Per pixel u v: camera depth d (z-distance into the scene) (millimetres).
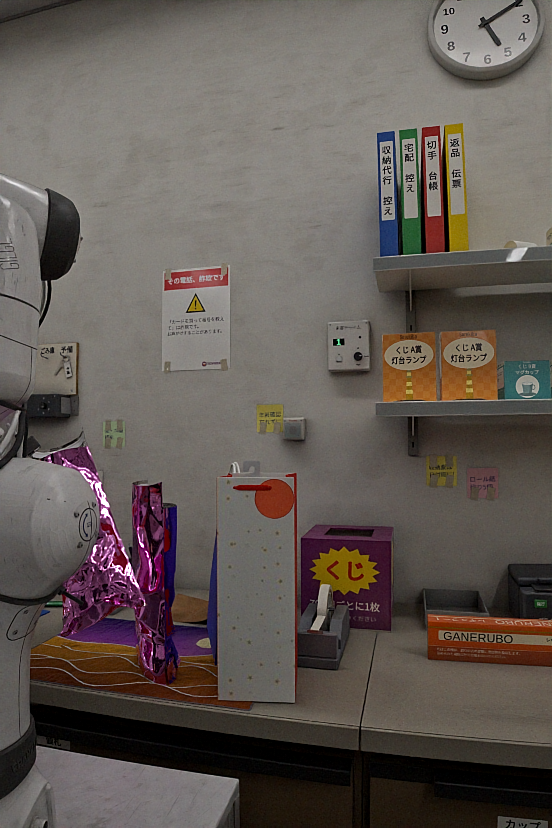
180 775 621
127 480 1574
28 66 1731
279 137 1501
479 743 720
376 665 982
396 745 748
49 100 1702
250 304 1502
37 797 452
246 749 825
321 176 1466
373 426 1405
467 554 1335
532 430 1309
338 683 910
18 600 418
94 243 1634
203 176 1553
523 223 1332
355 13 1460
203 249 1544
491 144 1358
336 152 1458
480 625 984
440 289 1377
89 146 1655
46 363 1645
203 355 1529
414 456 1377
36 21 1734
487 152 1359
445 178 1199
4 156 1737
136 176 1608
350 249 1438
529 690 863
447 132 1160
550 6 1330
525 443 1312
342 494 1418
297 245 1475
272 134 1506
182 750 829
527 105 1338
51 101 1700
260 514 854
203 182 1552
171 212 1574
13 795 430
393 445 1391
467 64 1358
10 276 461
